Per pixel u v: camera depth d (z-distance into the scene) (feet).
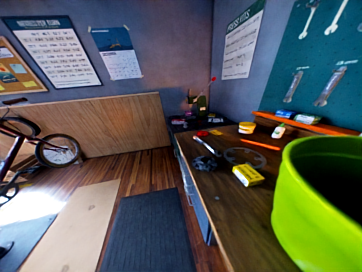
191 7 3.627
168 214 3.288
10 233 3.175
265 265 0.741
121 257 2.533
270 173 1.433
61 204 3.893
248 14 2.594
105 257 2.558
